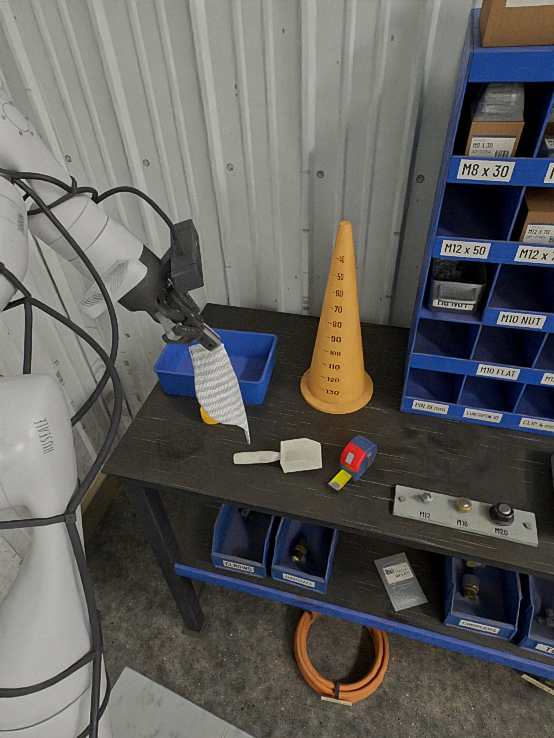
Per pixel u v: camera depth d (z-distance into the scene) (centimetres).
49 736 36.5
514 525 90.9
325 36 99.0
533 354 96.6
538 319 88.6
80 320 171.6
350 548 137.4
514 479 99.1
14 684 35.0
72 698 37.2
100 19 107.3
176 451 108.4
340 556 135.9
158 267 59.2
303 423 112.4
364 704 153.8
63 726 37.0
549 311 90.9
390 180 114.1
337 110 107.3
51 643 35.3
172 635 170.8
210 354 70.9
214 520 145.8
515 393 105.3
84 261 49.6
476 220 94.0
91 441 189.8
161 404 119.1
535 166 72.5
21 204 45.3
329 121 109.1
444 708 152.3
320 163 115.7
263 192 124.4
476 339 95.0
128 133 122.5
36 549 34.3
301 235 129.1
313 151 114.1
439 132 104.9
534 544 88.4
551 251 80.0
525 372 97.1
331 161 114.8
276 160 117.9
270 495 99.1
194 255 56.6
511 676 157.6
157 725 77.8
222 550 138.4
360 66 100.8
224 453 107.3
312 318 140.8
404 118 104.8
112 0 105.3
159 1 102.7
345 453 98.2
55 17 110.7
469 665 160.1
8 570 160.1
